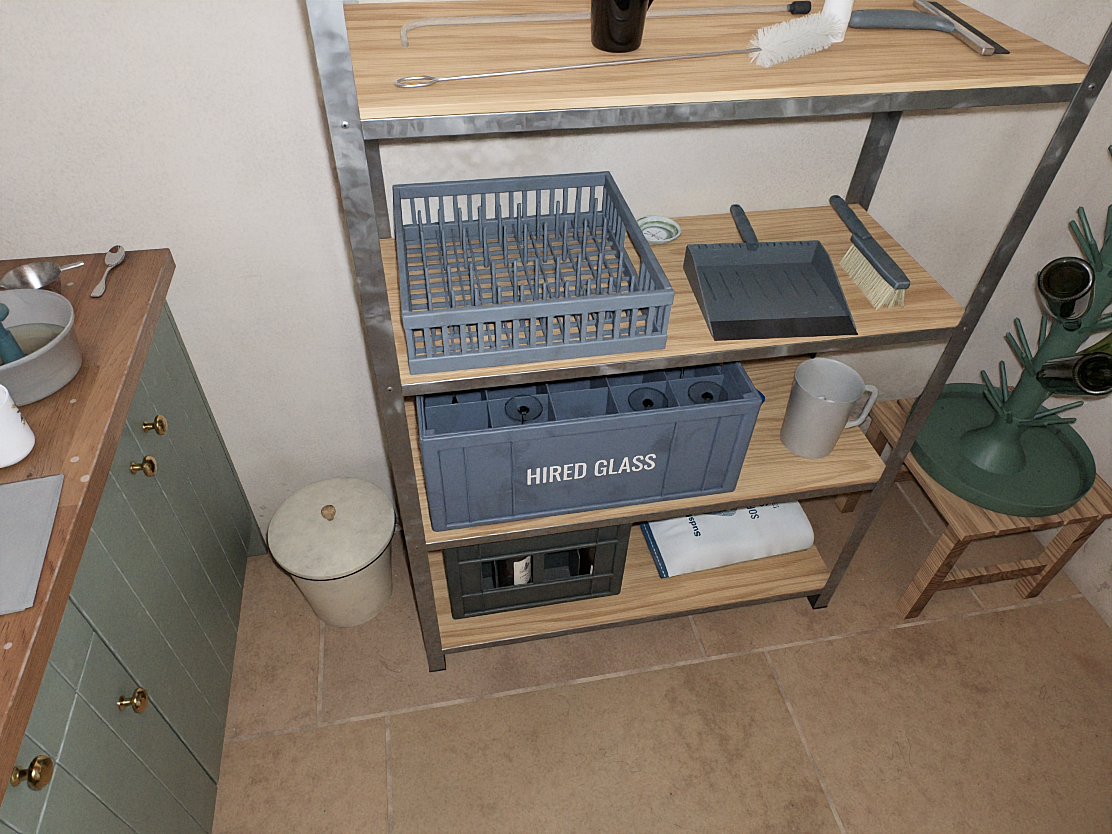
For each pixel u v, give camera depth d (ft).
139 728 3.527
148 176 4.036
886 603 6.130
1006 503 5.156
